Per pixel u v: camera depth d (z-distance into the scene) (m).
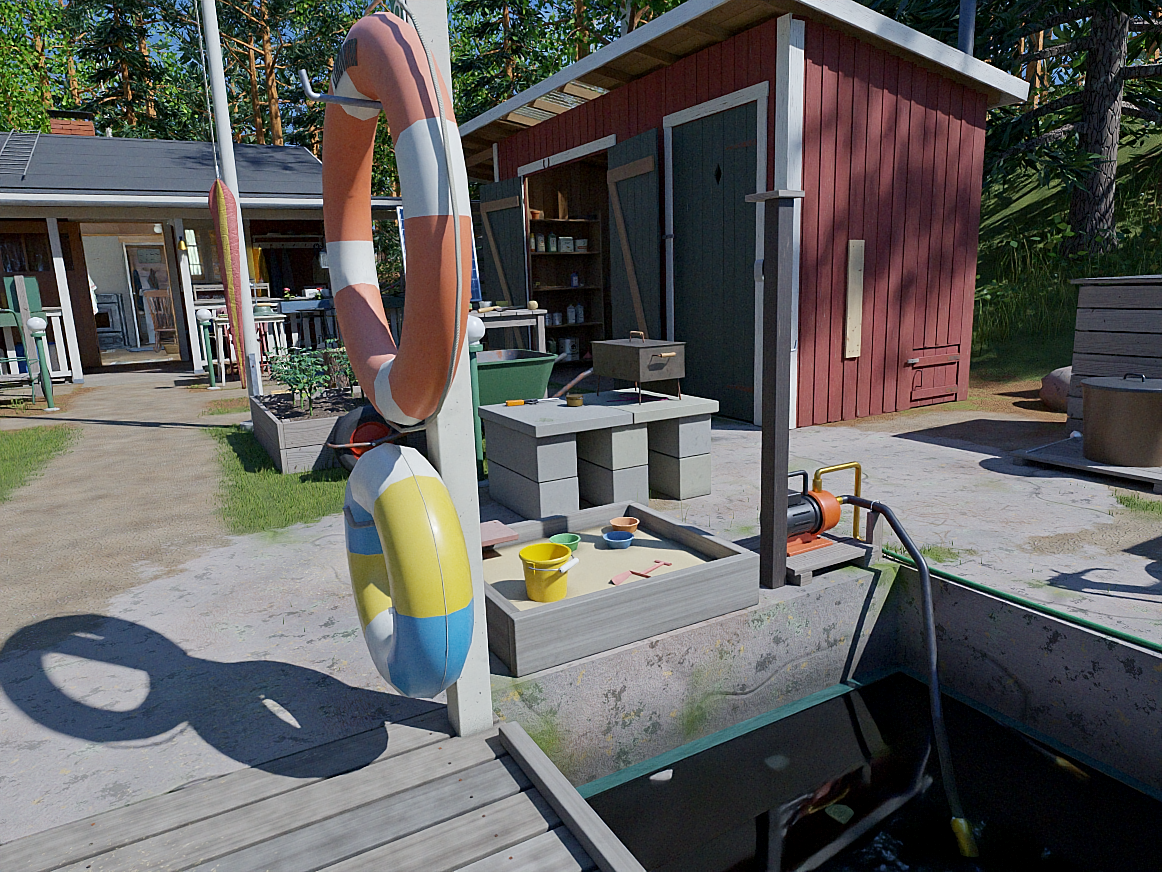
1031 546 2.658
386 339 1.604
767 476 2.323
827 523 2.526
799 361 4.728
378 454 1.495
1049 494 3.248
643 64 5.510
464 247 1.159
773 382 2.248
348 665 1.993
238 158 13.524
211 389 7.859
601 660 1.988
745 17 4.579
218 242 5.174
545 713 1.928
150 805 1.474
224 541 3.027
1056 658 2.112
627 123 5.779
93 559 2.874
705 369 5.339
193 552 2.911
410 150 1.132
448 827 1.385
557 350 8.609
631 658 2.036
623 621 2.028
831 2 4.219
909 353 5.224
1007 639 2.233
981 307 7.062
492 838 1.353
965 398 5.606
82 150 12.523
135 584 2.609
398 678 1.443
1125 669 1.958
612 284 6.188
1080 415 4.078
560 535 2.553
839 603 2.415
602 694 2.007
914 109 4.863
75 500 3.725
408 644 1.368
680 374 3.330
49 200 8.181
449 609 1.351
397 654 1.408
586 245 8.370
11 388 8.477
